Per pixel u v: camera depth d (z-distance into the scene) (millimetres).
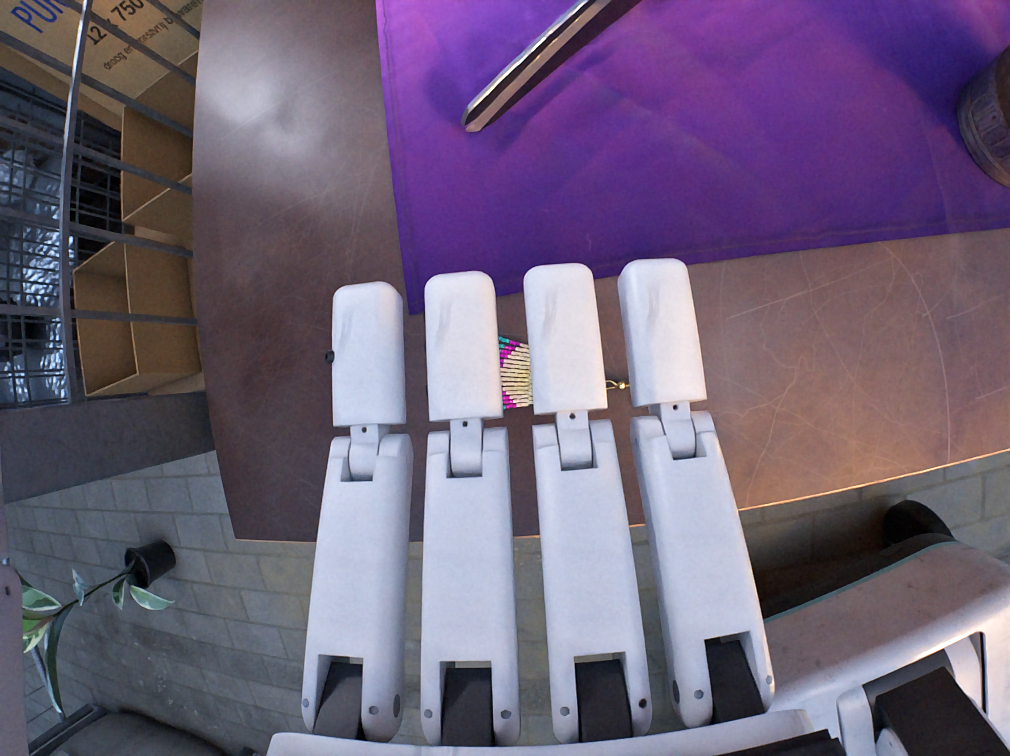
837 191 142
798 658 404
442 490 72
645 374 77
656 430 76
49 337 601
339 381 80
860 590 449
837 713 348
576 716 50
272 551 929
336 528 69
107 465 167
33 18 341
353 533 68
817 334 149
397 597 66
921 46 126
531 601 806
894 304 140
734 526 63
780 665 409
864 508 666
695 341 77
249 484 205
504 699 52
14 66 398
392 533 69
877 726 339
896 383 142
